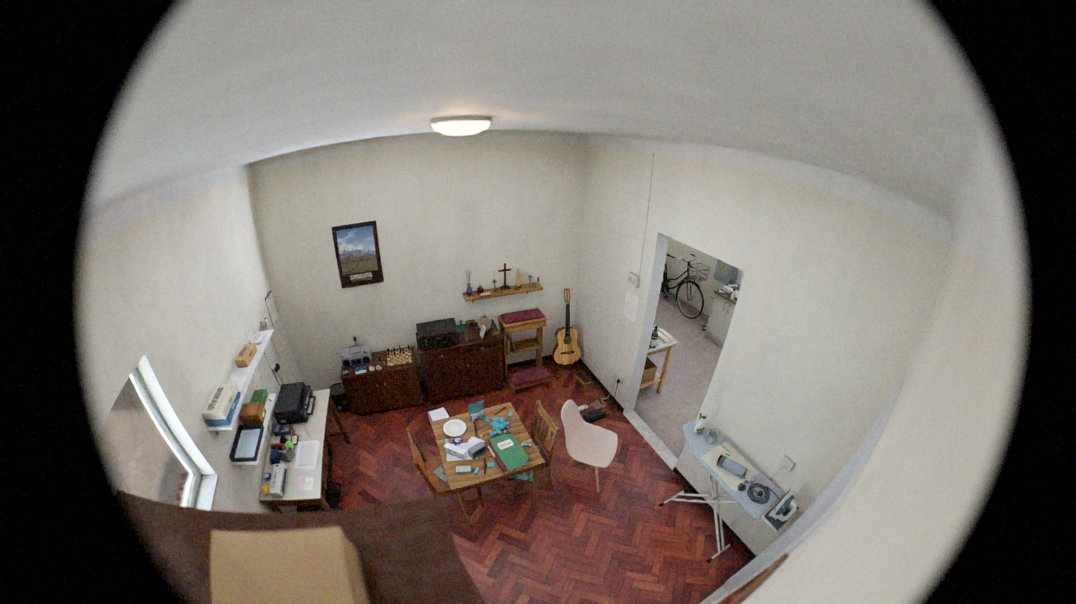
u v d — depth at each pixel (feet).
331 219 9.184
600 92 2.162
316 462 6.437
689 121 3.193
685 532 7.642
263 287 8.225
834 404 4.759
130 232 1.909
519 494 9.026
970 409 0.276
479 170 10.710
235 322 6.100
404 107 2.770
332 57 0.867
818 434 5.073
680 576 6.348
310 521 1.890
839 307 4.645
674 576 6.378
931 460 0.398
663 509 8.474
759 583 1.551
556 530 7.941
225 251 5.756
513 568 6.770
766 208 5.919
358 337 11.088
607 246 11.882
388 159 9.267
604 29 0.858
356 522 2.035
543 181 11.823
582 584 6.391
